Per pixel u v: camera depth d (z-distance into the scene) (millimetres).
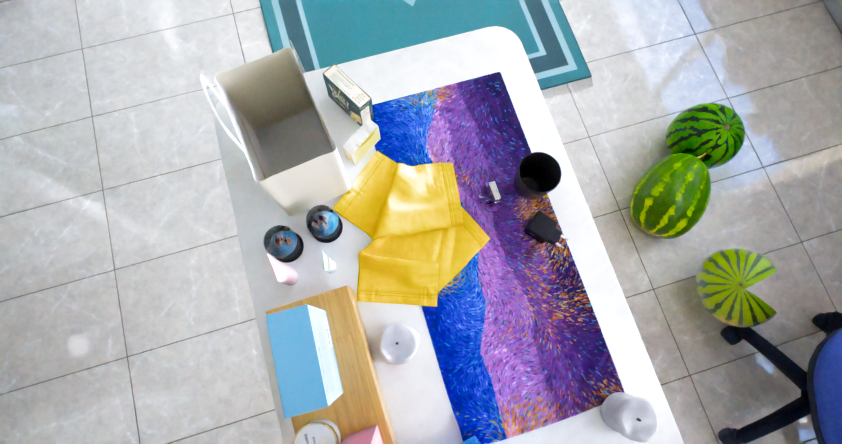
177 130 1799
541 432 865
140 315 1624
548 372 891
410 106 1023
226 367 1588
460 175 986
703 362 1631
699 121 1627
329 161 789
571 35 1942
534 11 1967
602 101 1875
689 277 1705
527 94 1039
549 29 1947
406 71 1046
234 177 974
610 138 1835
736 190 1794
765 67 1933
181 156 1773
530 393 881
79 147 1772
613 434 868
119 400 1554
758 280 1416
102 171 1751
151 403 1554
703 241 1740
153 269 1665
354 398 788
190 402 1558
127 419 1540
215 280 1660
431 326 907
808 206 1785
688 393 1604
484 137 1009
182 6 1937
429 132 1009
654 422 810
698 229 1751
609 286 936
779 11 2003
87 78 1844
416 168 983
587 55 1926
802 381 1510
